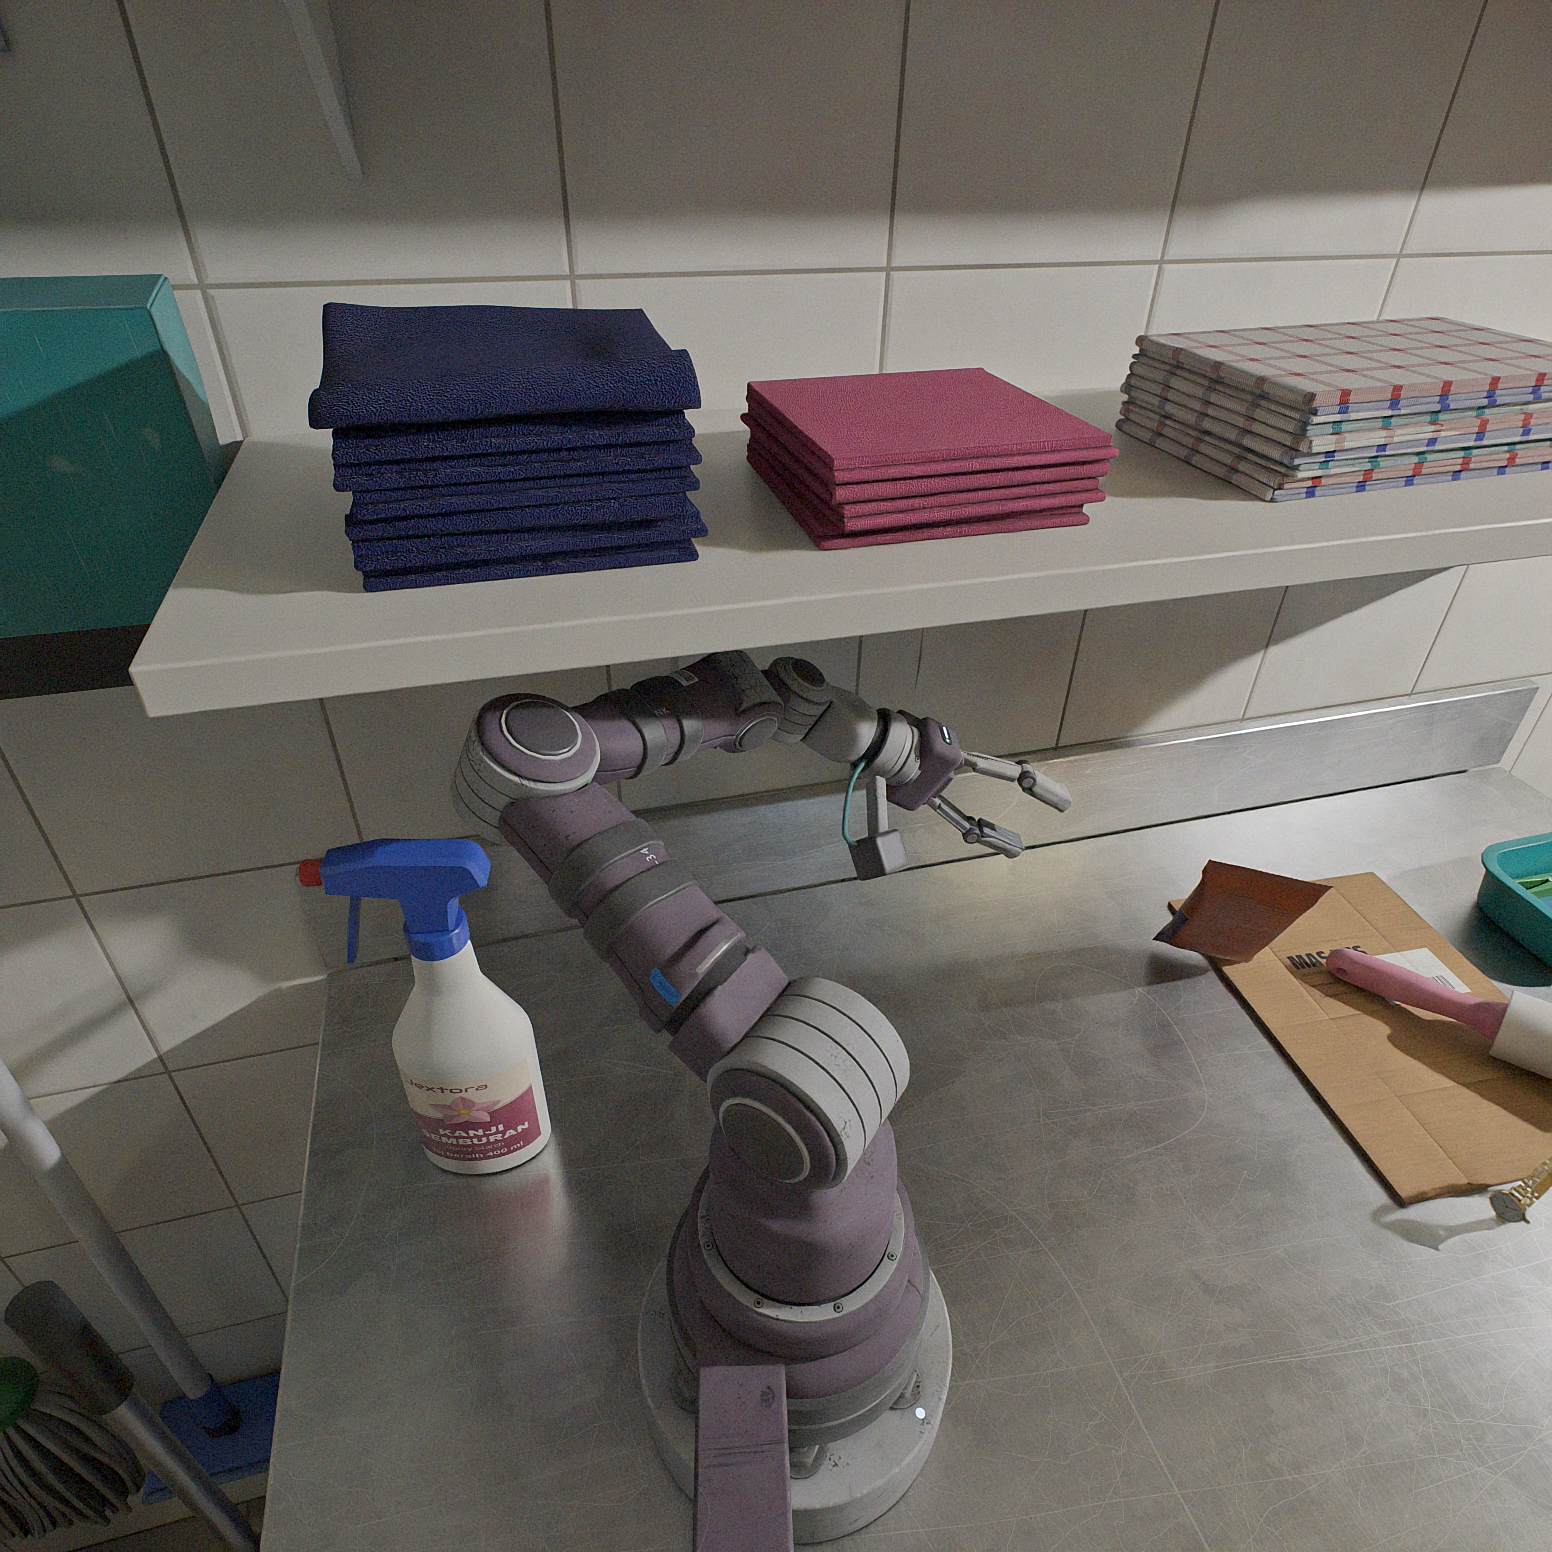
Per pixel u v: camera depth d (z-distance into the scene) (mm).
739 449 583
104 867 720
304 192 531
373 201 541
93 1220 836
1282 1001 791
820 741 607
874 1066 399
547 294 590
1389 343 592
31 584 546
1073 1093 721
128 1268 882
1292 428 505
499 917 823
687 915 422
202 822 721
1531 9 653
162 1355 954
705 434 606
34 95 481
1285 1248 628
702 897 434
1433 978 815
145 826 711
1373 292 738
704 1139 684
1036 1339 580
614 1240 624
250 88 501
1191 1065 743
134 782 690
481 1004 590
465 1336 575
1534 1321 593
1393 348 581
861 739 599
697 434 606
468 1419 540
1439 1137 691
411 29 505
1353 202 694
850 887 900
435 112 527
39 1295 610
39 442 501
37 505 520
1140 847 954
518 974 806
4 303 465
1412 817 1002
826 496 448
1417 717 1000
